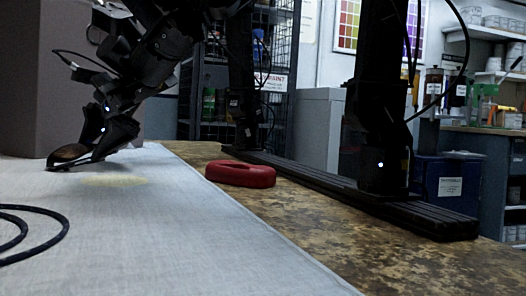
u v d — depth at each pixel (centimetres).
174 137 229.1
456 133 284.0
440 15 305.9
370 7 46.0
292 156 232.0
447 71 311.9
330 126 196.1
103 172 62.3
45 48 71.0
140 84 51.9
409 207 43.0
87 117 71.3
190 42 46.1
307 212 45.7
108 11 49.6
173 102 227.6
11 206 38.8
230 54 84.9
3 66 73.0
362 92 45.5
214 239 33.9
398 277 28.5
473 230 39.2
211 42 201.1
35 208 38.4
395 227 41.8
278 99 234.7
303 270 28.4
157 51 47.1
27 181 52.2
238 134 93.6
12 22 72.0
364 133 50.6
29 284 23.6
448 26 310.0
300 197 53.7
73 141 78.9
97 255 28.6
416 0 293.8
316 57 263.8
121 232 34.1
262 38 212.4
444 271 30.2
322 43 265.0
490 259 33.6
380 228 41.0
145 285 24.5
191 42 46.0
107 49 65.2
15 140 72.2
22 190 46.9
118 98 48.2
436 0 303.3
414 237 38.6
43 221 35.8
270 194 54.4
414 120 301.8
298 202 50.6
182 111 217.1
